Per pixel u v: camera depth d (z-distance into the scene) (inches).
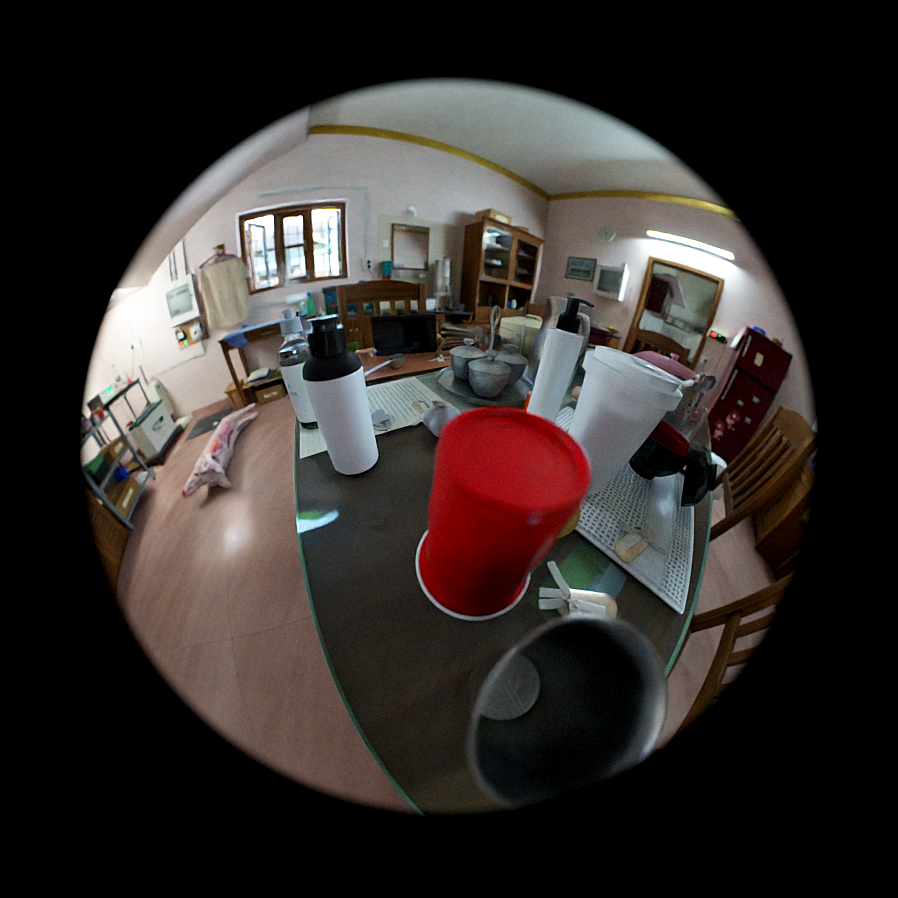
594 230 76.36
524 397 15.57
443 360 20.90
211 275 39.02
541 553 3.13
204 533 28.68
